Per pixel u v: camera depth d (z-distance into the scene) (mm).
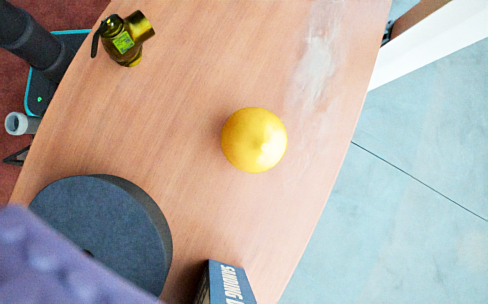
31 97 1004
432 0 265
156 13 273
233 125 212
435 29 276
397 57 371
